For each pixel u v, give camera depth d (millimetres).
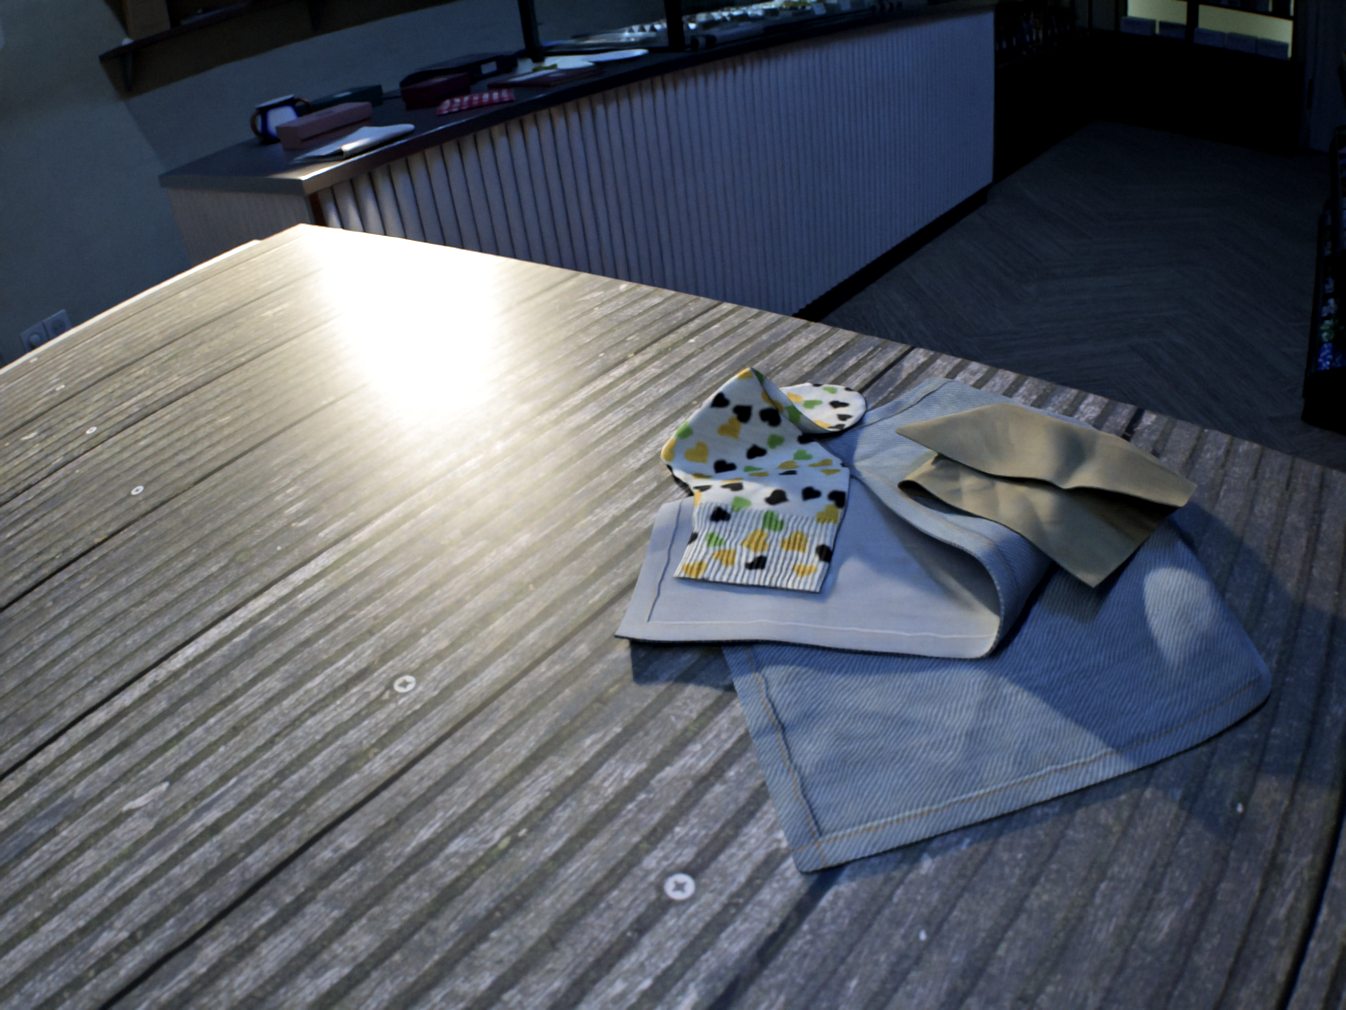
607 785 281
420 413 511
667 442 435
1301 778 235
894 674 303
